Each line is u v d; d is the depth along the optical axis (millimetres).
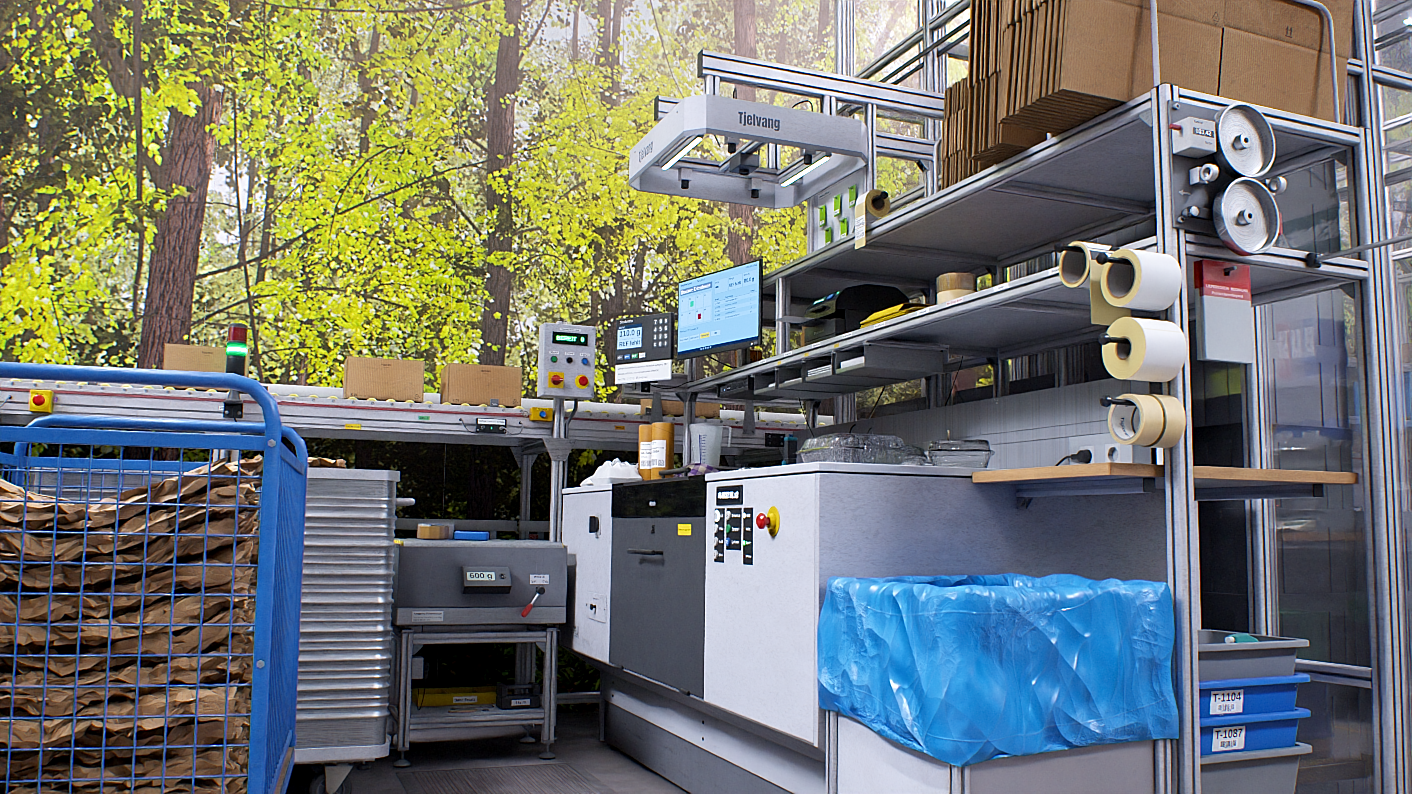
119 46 4773
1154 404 2160
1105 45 2358
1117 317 2298
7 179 4563
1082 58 2338
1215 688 2299
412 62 5242
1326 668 2499
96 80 4726
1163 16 2409
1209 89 2469
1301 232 3115
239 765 2042
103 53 4746
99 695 1922
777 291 3971
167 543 2006
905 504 2546
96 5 4753
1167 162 2267
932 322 3085
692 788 3542
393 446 5040
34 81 4635
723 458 5627
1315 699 2969
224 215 4868
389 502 3400
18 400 3986
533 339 5328
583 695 4603
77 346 4603
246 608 2094
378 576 3358
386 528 3384
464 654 5065
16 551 1900
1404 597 3050
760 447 5054
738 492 2863
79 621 1872
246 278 4877
